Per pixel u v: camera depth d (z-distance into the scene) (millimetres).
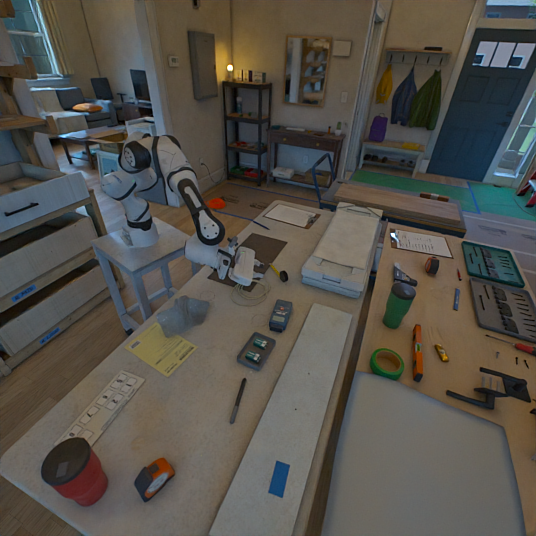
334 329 1106
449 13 4068
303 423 818
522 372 994
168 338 1055
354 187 2323
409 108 4759
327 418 852
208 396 888
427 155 5058
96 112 5981
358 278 1250
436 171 5147
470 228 3555
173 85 3041
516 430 834
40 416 1536
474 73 4292
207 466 739
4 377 1701
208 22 3273
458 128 4717
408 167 4987
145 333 1068
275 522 643
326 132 3852
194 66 3185
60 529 1185
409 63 4516
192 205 1028
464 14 4018
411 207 2062
